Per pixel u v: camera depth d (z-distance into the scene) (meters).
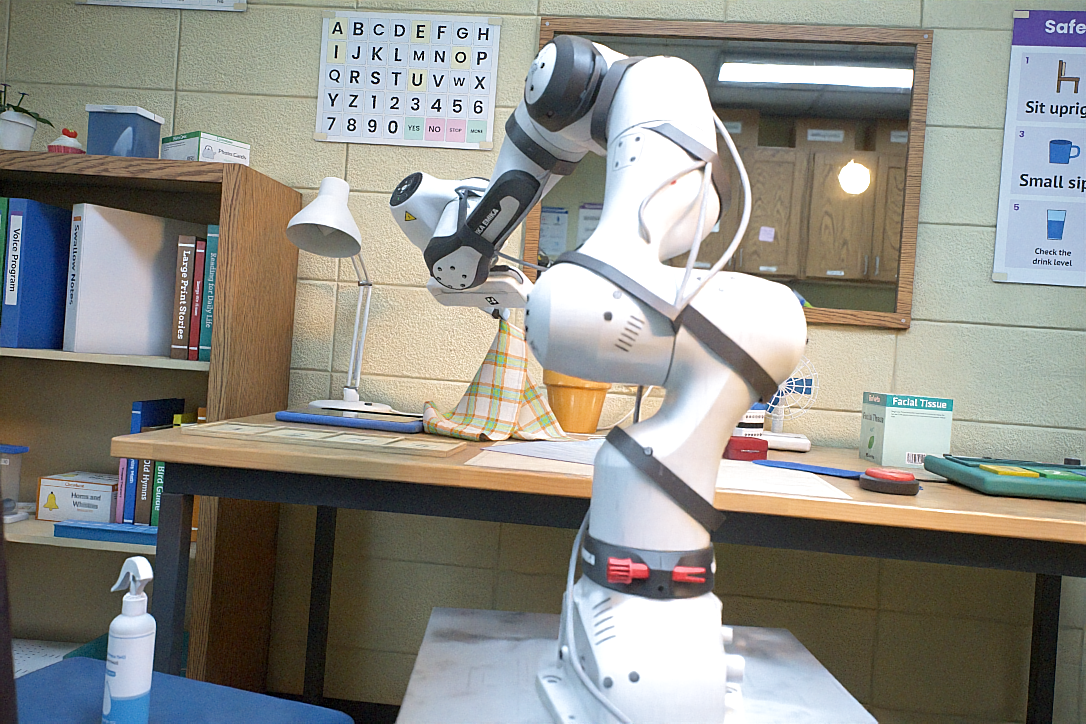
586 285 0.740
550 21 1.864
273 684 1.935
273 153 1.939
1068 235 1.777
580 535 0.799
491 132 1.888
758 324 0.739
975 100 1.800
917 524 1.059
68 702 1.007
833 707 0.784
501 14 1.892
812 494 1.088
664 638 0.689
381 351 1.915
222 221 1.635
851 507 1.066
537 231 1.865
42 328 1.773
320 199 1.569
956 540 1.103
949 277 1.803
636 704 0.660
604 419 1.868
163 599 1.198
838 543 1.116
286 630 1.932
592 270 0.748
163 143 1.787
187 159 1.721
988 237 1.796
